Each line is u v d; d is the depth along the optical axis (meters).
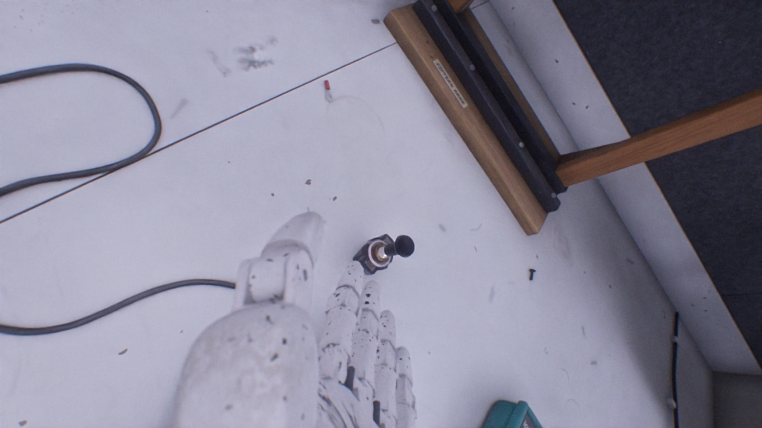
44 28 0.205
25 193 0.181
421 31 0.404
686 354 0.671
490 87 0.453
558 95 0.598
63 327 0.173
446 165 0.393
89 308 0.183
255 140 0.265
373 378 0.141
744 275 0.593
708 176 0.541
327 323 0.144
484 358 0.346
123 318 0.191
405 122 0.371
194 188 0.230
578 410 0.415
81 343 0.178
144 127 0.222
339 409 0.098
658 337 0.613
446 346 0.321
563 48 0.553
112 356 0.184
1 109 0.184
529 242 0.451
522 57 0.594
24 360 0.165
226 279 0.227
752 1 0.412
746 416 0.637
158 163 0.221
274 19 0.306
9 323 0.165
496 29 0.563
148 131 0.223
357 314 0.159
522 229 0.449
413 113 0.383
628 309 0.572
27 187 0.182
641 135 0.392
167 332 0.201
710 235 0.588
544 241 0.473
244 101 0.268
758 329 0.631
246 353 0.053
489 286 0.380
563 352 0.429
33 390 0.164
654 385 0.553
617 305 0.552
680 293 0.676
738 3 0.419
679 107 0.512
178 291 0.209
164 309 0.203
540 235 0.471
